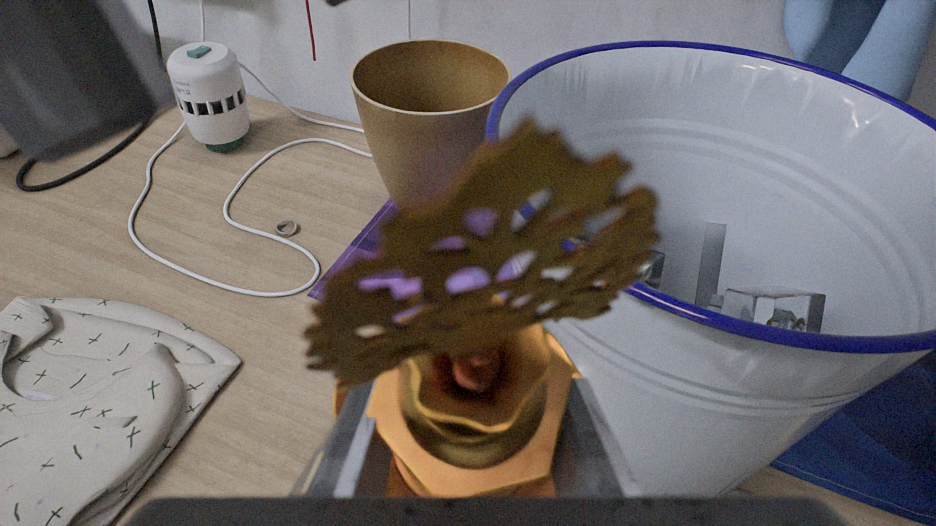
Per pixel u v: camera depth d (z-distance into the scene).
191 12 0.810
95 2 0.061
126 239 0.616
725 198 0.486
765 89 0.439
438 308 0.071
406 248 0.053
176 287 0.569
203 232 0.626
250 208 0.656
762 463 0.373
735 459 0.352
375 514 0.078
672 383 0.298
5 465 0.428
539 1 0.610
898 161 0.386
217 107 0.691
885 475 0.447
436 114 0.500
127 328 0.526
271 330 0.534
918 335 0.239
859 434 0.471
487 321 0.081
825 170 0.429
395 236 0.051
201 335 0.526
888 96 0.390
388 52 0.598
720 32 0.560
